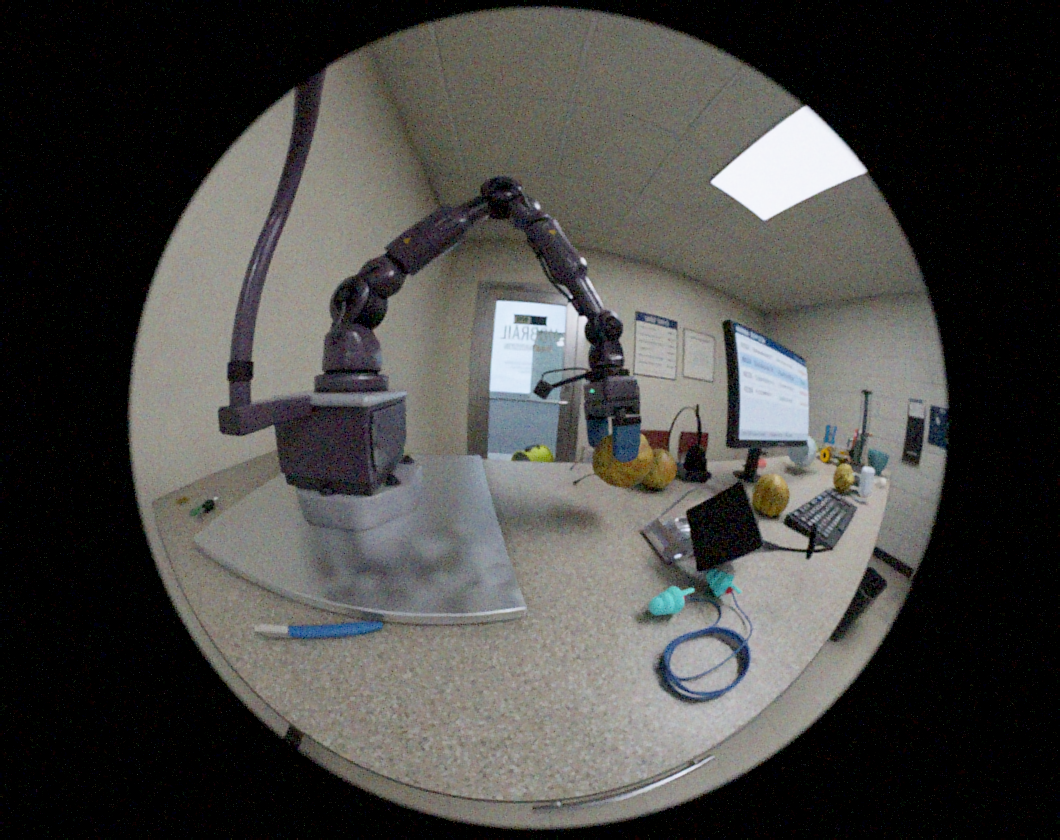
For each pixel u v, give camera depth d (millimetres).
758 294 1760
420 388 1650
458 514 319
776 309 1878
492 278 1918
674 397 2209
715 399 2258
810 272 869
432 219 252
